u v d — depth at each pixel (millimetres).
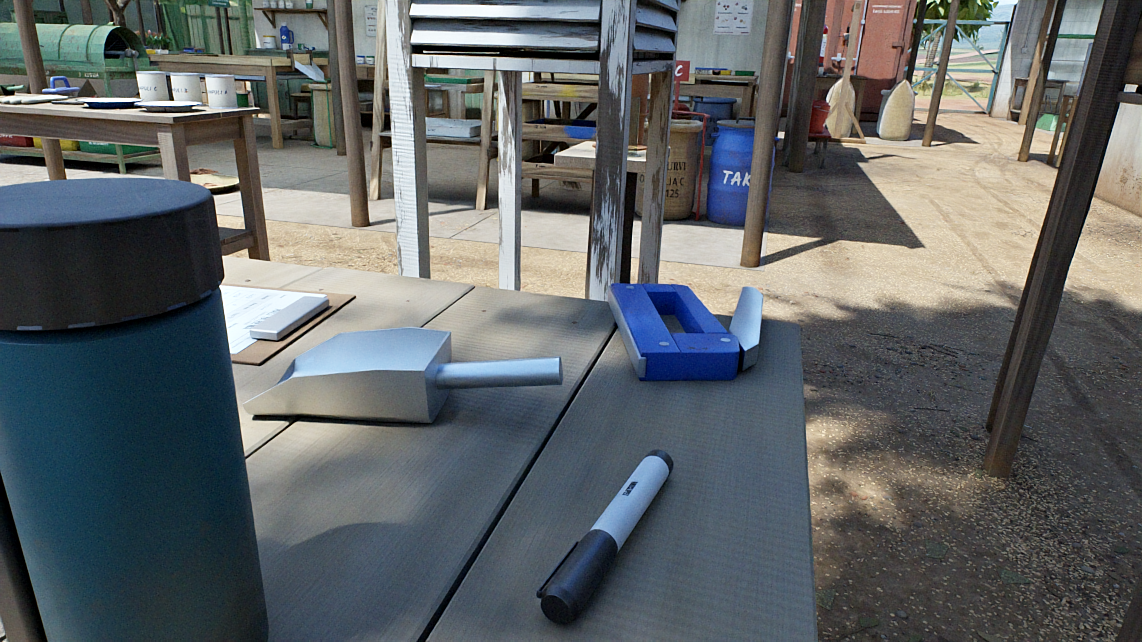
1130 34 1552
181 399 229
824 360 2651
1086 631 1419
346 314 662
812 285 3520
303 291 709
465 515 385
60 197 223
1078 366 2672
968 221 5057
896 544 1656
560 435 467
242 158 2886
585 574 319
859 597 1489
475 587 333
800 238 4427
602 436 467
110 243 202
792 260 3942
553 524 379
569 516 386
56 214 202
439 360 484
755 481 423
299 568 343
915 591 1511
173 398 226
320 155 7014
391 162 6738
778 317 3073
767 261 3907
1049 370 2629
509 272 1640
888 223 4913
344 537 365
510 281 1646
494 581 338
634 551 361
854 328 2976
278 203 4891
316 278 760
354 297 702
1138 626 1172
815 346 2777
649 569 349
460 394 518
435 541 364
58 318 201
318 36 9658
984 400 2378
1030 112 8114
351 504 391
